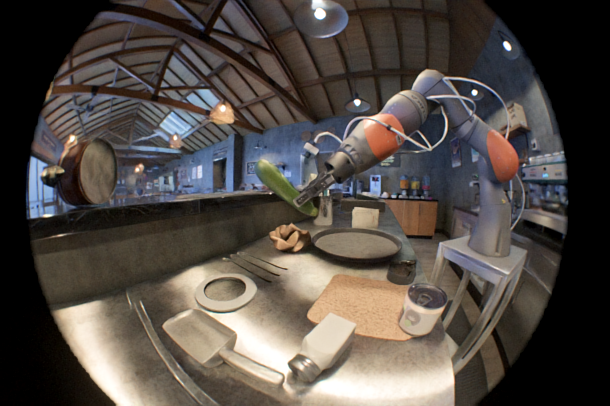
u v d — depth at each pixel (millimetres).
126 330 99
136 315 143
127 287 207
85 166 124
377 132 359
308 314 247
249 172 5811
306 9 515
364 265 431
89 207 143
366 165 384
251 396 86
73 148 92
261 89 3720
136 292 207
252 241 648
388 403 58
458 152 2198
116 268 193
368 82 2902
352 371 123
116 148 3832
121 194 7741
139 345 90
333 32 658
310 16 579
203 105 4455
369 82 2893
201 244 435
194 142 6840
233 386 96
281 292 321
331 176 349
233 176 5675
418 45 1578
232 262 451
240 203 501
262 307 267
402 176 3463
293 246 543
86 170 129
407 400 50
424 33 1266
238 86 3657
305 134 4690
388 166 3686
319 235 698
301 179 4881
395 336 165
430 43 1390
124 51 941
